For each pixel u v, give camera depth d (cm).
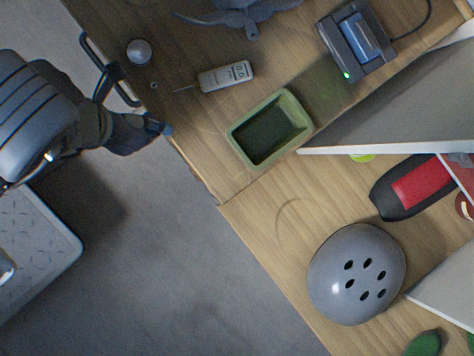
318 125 182.5
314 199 228.9
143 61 170.9
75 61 259.6
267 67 180.0
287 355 276.1
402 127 147.4
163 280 268.1
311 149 205.7
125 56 175.1
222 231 270.1
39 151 105.7
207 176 179.4
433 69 185.4
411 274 234.6
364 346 233.7
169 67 176.7
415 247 234.3
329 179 229.2
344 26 174.3
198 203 268.4
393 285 223.1
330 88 182.5
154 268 267.4
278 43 180.0
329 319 228.5
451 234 235.7
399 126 150.2
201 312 270.7
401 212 229.9
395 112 167.1
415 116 148.5
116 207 264.3
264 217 227.0
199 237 269.1
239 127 176.8
